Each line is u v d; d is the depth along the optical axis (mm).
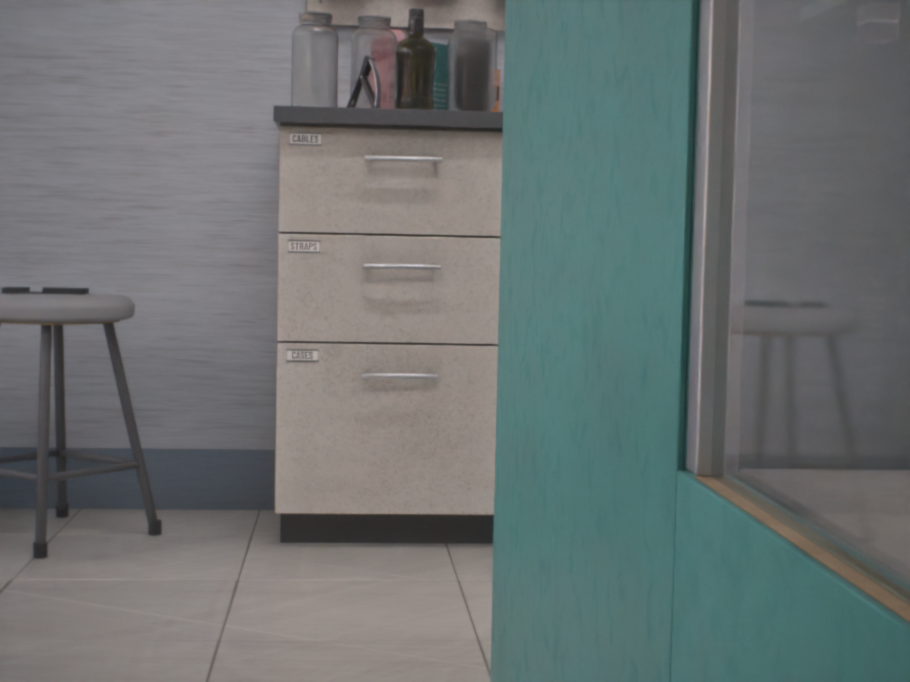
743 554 569
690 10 671
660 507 717
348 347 2927
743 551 569
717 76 652
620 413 823
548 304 1118
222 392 3331
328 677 2090
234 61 3282
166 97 3275
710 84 652
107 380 3309
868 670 433
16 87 3248
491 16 3301
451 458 2959
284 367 2919
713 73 651
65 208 3275
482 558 2897
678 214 688
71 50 3252
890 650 416
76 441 3313
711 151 654
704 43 660
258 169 3303
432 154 2913
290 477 2936
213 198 3299
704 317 659
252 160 3300
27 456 3108
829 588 469
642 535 759
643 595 754
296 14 3285
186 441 3333
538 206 1184
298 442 2932
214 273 3311
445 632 2343
